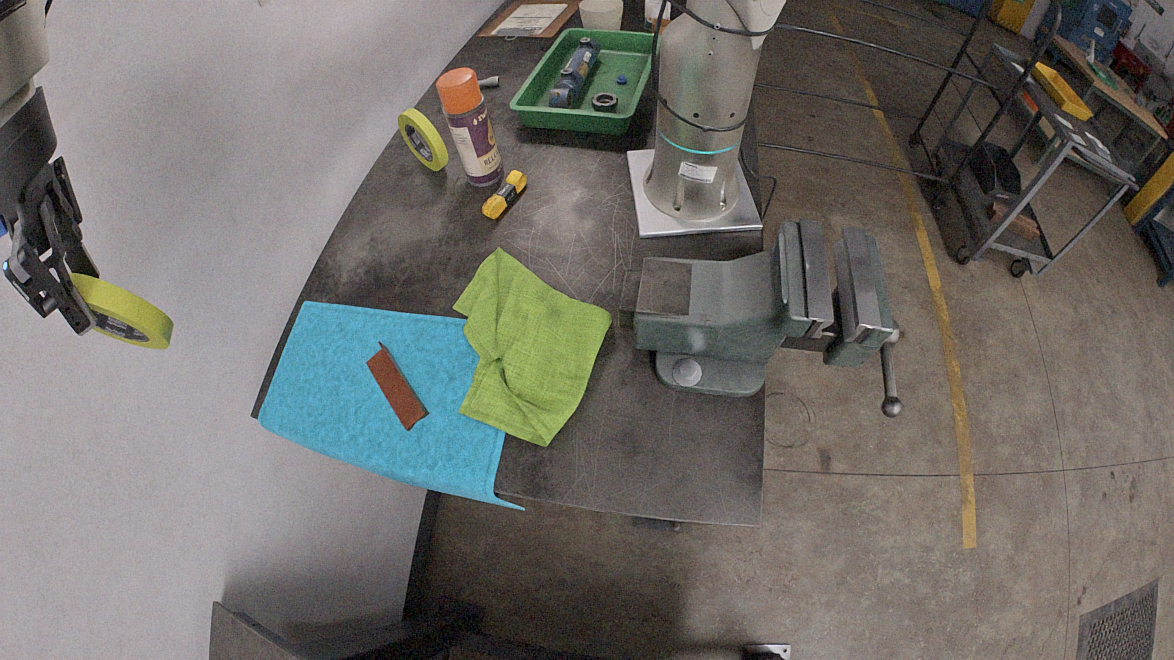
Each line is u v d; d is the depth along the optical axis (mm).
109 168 228
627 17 1027
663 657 1065
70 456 184
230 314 483
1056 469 1287
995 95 1340
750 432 509
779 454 1372
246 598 459
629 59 897
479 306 559
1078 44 3203
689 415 519
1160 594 861
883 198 1960
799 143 2127
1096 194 2240
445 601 1101
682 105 497
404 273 611
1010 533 1185
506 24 1010
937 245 1830
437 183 704
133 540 261
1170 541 987
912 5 3646
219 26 328
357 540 828
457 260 623
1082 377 1489
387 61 750
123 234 271
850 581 1162
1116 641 826
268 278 560
